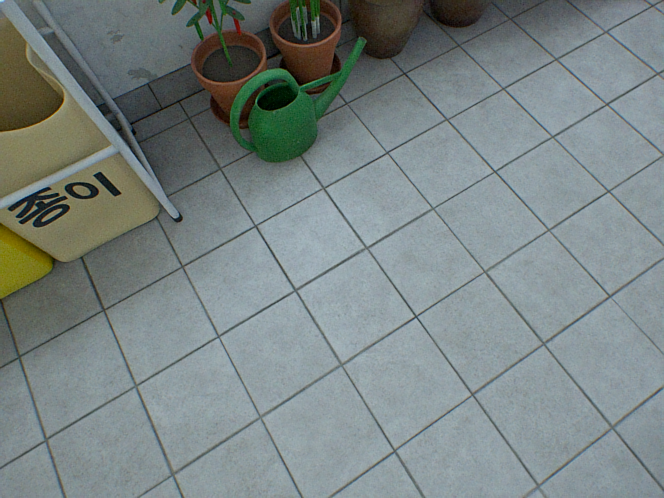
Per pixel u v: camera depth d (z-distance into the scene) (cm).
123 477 85.5
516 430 87.0
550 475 83.8
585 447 85.6
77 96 66.9
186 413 89.9
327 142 115.6
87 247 102.8
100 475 85.7
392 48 121.4
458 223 105.3
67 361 94.6
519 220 105.2
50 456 87.4
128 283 101.4
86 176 84.1
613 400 88.8
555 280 99.1
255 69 107.1
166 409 90.3
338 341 94.9
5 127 94.9
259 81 92.3
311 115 106.1
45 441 88.5
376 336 95.1
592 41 127.4
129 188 94.1
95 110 70.7
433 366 92.3
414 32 130.5
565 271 99.9
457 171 111.1
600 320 95.3
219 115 118.7
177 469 85.8
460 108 119.0
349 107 120.3
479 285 99.1
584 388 89.8
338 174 111.6
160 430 88.7
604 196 107.2
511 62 125.0
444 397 89.8
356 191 109.5
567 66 123.9
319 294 99.2
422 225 105.4
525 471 84.2
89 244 102.7
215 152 115.3
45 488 85.1
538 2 134.2
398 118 118.1
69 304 99.7
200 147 116.0
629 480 83.1
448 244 103.2
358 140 115.6
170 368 93.5
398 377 91.6
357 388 91.0
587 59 124.7
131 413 90.1
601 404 88.6
